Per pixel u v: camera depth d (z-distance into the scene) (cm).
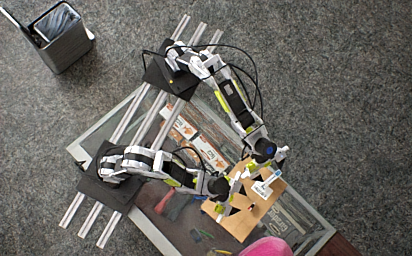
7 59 287.2
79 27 263.5
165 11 302.2
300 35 299.7
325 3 308.3
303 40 298.6
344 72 292.1
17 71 284.8
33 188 261.7
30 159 267.1
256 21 302.0
